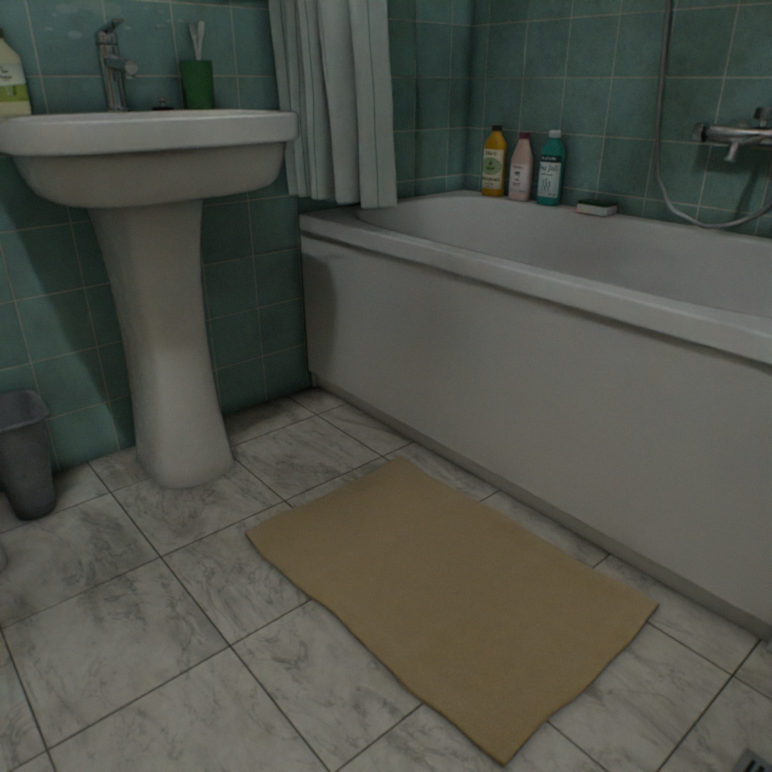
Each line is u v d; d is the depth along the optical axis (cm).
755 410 96.4
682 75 153.9
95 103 135.4
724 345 96.0
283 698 99.1
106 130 99.0
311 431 175.9
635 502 118.2
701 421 103.6
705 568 110.7
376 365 169.6
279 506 144.7
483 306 133.7
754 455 98.4
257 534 133.9
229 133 111.3
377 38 131.4
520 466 138.8
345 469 158.6
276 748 91.5
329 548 130.5
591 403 119.5
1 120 102.1
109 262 136.5
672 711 96.8
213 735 93.3
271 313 183.2
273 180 127.2
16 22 121.5
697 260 157.1
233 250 168.6
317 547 130.8
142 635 110.5
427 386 155.6
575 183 185.0
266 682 101.8
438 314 145.1
